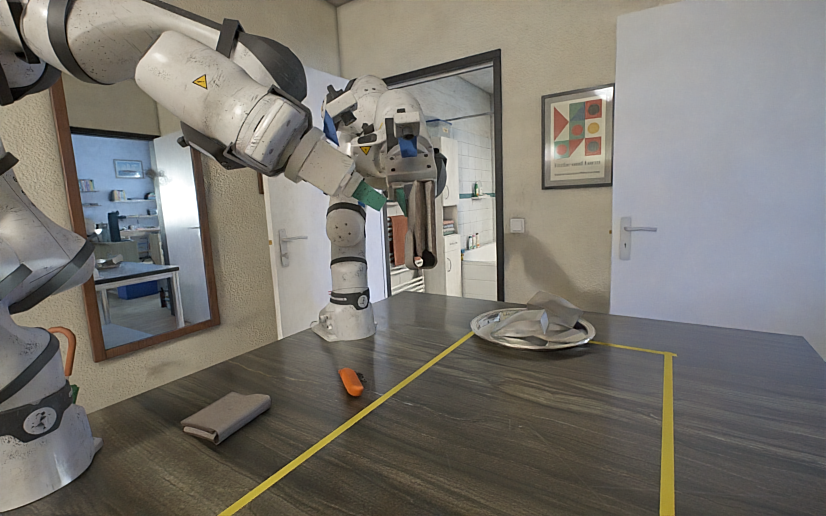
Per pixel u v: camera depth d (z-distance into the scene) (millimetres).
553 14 1980
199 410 784
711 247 1657
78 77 513
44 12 465
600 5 1866
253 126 405
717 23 1546
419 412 740
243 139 411
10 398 541
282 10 2321
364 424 708
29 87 595
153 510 528
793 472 543
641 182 1741
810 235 1508
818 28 1419
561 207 2088
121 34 493
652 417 689
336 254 1178
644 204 1747
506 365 926
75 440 615
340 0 2614
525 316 1092
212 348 2017
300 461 614
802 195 1502
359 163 603
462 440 649
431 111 3880
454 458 605
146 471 607
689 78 1611
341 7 2683
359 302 1146
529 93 2096
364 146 581
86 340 1565
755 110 1530
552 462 586
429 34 2360
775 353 924
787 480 529
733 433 634
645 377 836
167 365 1831
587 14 1900
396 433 676
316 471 590
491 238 5405
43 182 1440
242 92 406
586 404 741
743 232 1600
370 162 604
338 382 878
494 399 774
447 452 620
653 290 1778
